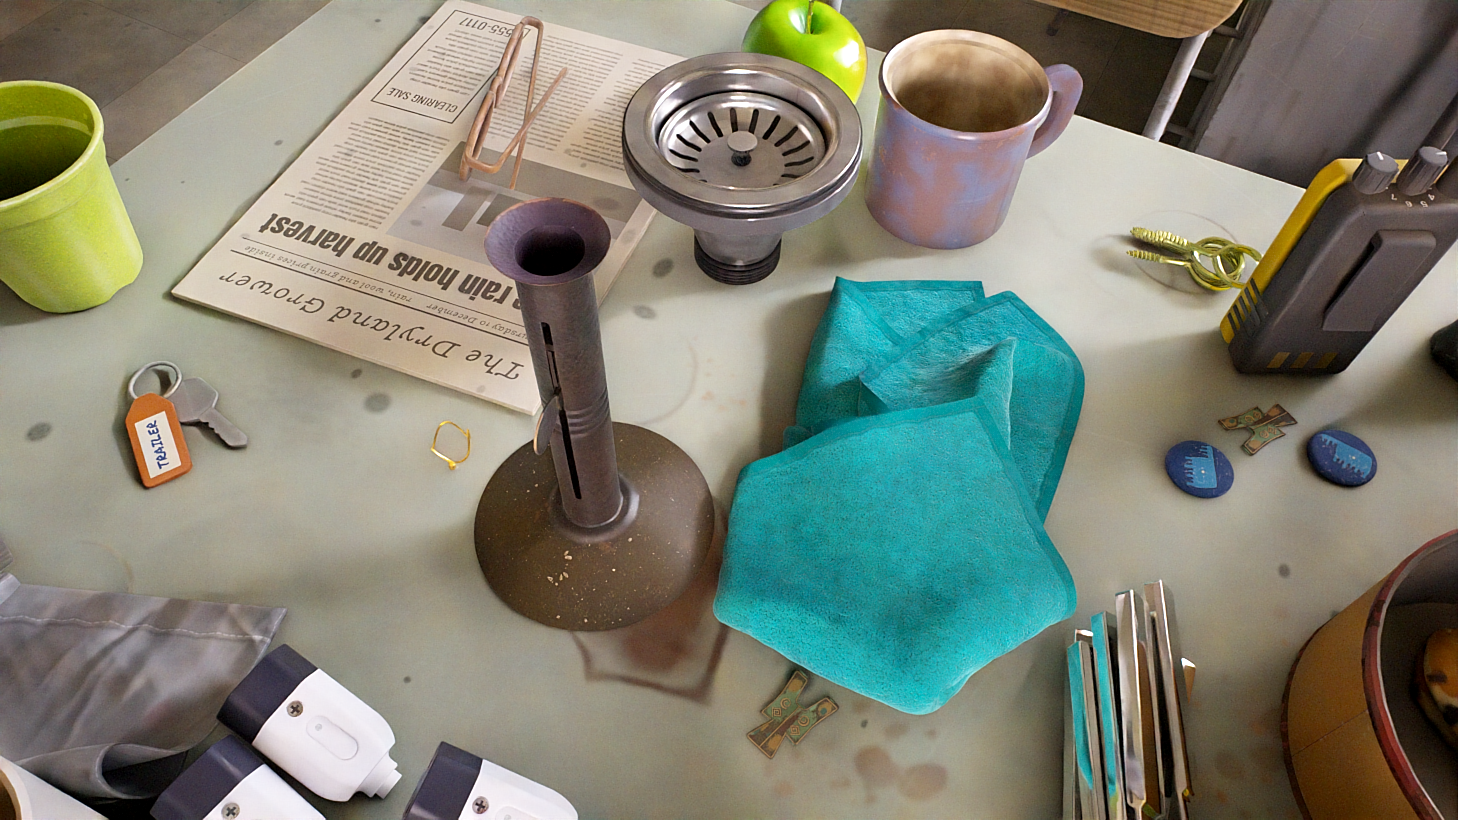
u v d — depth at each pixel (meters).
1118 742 0.378
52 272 0.493
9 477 0.464
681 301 0.538
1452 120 0.880
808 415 0.481
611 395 0.501
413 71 0.639
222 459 0.473
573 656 0.422
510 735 0.402
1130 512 0.470
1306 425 0.502
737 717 0.409
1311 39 0.990
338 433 0.483
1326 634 0.412
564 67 0.611
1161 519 0.469
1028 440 0.486
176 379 0.494
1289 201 0.597
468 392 0.497
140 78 1.789
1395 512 0.474
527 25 0.670
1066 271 0.559
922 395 0.482
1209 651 0.431
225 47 1.847
